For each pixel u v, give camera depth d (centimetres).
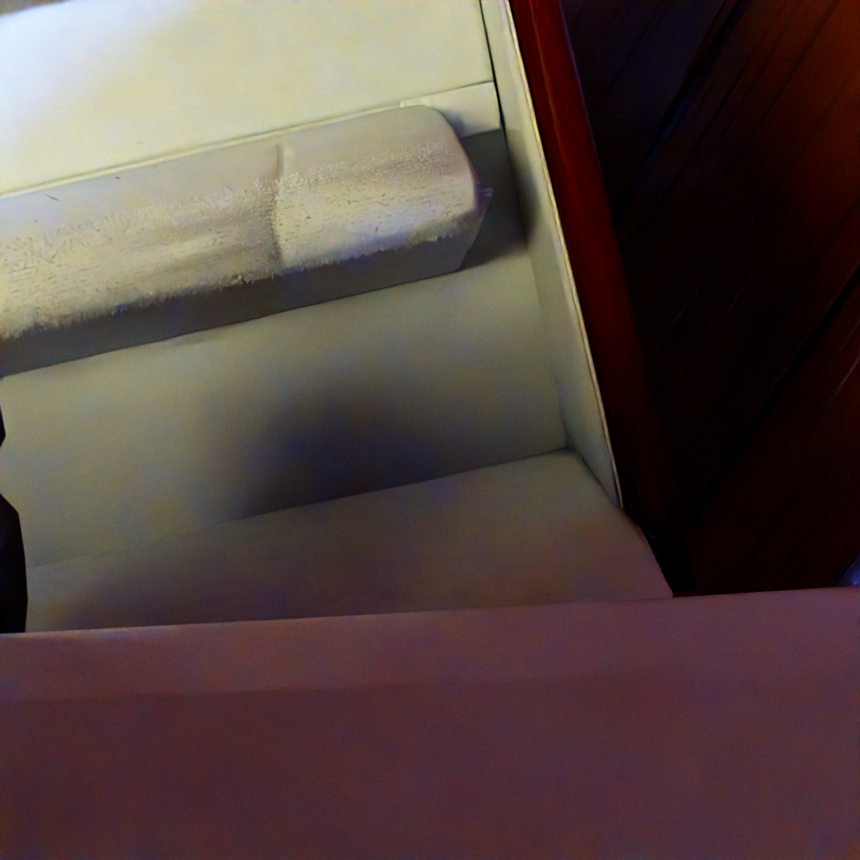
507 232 14.3
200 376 14.3
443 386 14.6
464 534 13.4
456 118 13.8
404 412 14.6
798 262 18.2
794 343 18.4
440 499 13.9
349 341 14.4
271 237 12.5
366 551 13.2
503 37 13.1
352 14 13.5
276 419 14.5
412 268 13.7
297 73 13.5
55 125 13.4
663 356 19.4
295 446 14.6
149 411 14.3
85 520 14.5
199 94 13.5
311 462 14.6
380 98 13.7
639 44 18.7
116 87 13.4
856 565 18.6
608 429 13.4
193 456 14.5
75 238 12.4
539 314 14.5
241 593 13.0
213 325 14.0
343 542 13.4
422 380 14.6
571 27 19.1
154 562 13.5
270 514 14.3
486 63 13.7
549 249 13.5
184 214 12.5
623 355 13.1
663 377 19.4
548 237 13.4
